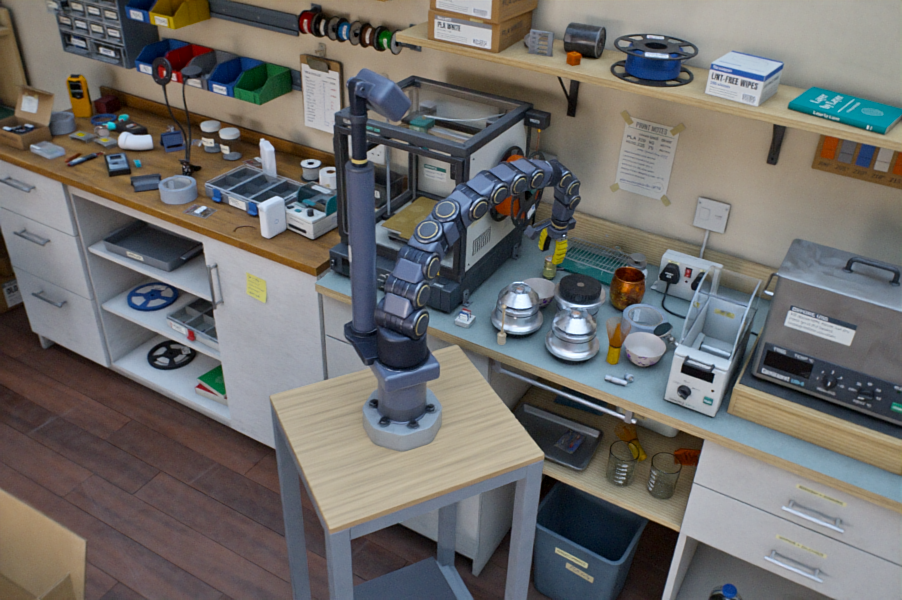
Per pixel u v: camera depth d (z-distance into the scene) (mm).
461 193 1619
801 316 1682
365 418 1701
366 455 1665
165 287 3078
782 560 1873
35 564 1328
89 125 3013
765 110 1815
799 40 1909
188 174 2682
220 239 2411
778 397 1767
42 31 3266
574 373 1926
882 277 1666
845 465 1710
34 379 3191
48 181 2735
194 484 2779
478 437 1723
